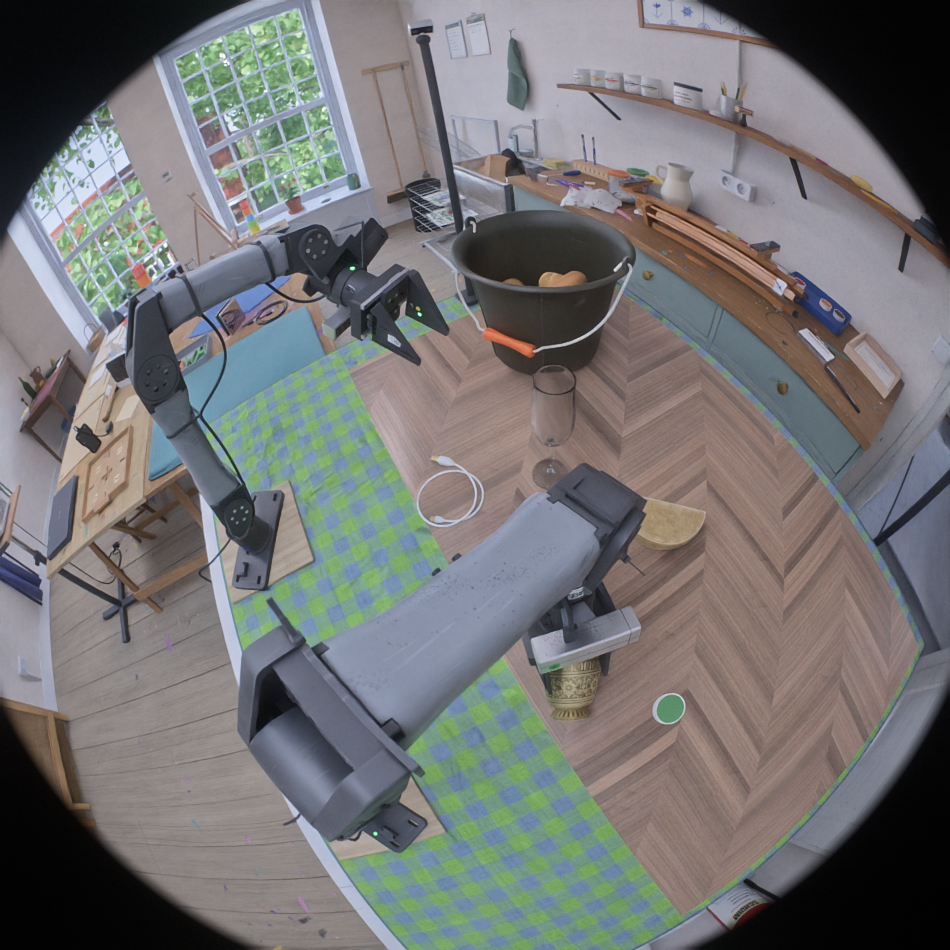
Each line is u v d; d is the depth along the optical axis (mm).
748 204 891
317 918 719
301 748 165
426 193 2478
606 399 723
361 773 121
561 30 879
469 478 673
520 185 1348
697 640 484
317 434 774
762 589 499
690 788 369
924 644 330
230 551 650
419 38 379
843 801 475
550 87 1251
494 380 780
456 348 843
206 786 1065
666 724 431
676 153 1009
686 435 661
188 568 1461
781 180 702
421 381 804
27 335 1714
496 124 1741
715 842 302
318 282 507
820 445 741
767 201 811
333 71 1863
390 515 659
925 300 431
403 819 392
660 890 276
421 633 180
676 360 756
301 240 419
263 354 1172
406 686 156
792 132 528
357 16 1375
